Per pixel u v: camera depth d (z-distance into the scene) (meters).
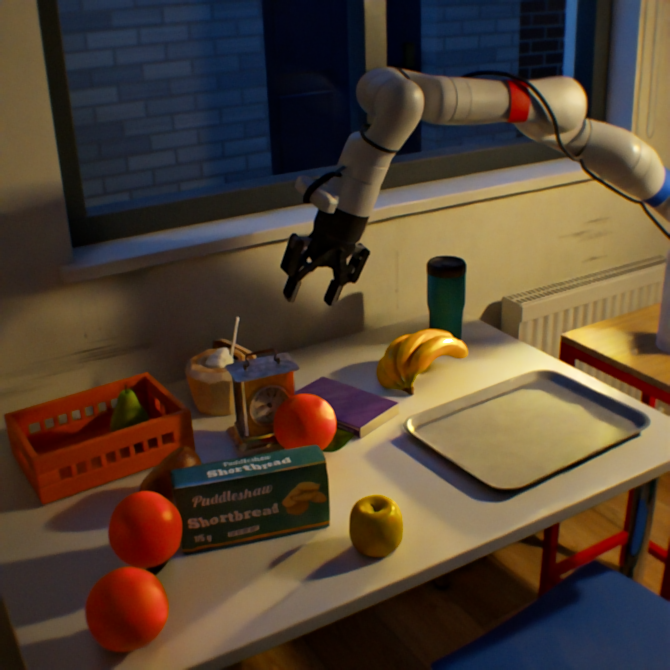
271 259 1.702
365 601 1.086
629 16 2.012
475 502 1.257
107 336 1.579
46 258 1.472
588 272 2.188
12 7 1.306
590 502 1.264
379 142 1.179
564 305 2.032
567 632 1.370
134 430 1.325
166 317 1.628
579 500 1.250
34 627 1.038
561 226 2.083
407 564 1.132
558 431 1.428
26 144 1.390
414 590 2.155
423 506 1.253
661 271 2.181
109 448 1.309
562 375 1.586
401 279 1.885
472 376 1.635
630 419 1.453
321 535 1.198
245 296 1.700
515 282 2.066
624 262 2.248
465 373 1.648
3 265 1.437
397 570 1.122
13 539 1.206
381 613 2.082
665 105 2.132
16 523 1.242
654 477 1.333
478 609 2.079
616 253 2.220
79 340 1.553
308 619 1.045
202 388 1.493
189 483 1.133
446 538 1.181
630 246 2.240
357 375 1.657
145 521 1.060
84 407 1.449
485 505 1.248
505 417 1.479
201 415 1.531
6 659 1.696
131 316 1.590
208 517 1.151
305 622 1.044
